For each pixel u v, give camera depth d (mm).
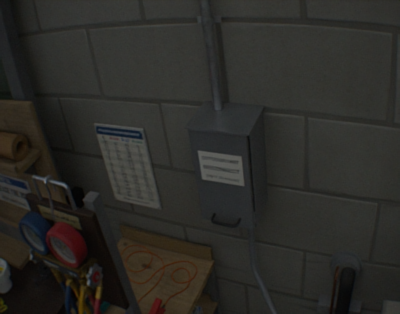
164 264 1302
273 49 853
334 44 787
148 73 1032
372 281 1069
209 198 1000
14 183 1323
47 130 1347
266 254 1193
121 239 1423
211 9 866
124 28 989
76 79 1156
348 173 928
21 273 1398
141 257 1340
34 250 769
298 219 1069
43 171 1197
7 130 1180
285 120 932
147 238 1365
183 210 1249
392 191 897
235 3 835
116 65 1063
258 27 841
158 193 1252
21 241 1512
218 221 993
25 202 1354
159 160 1180
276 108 927
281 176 1020
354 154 896
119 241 1416
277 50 851
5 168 1082
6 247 1497
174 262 1298
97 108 1180
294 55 839
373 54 759
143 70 1034
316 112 887
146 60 1013
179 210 1257
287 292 1246
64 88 1199
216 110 949
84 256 718
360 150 883
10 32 1082
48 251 749
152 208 1309
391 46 733
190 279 1237
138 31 977
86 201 710
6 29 1065
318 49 809
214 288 1331
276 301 1293
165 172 1196
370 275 1061
